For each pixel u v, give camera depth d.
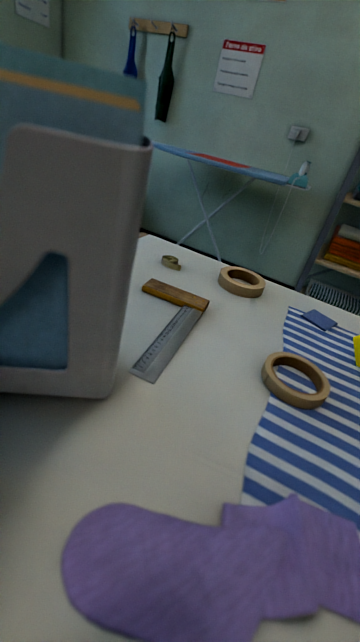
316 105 1.979
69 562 0.236
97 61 2.542
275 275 2.525
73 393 0.354
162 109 2.359
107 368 0.335
